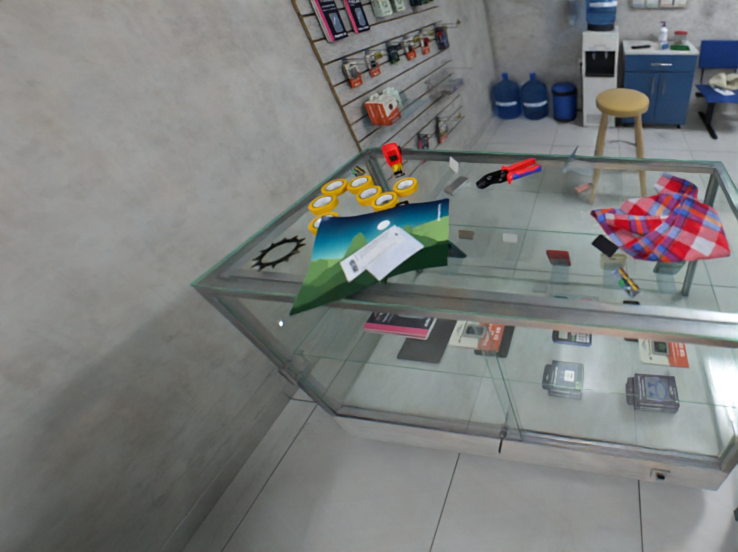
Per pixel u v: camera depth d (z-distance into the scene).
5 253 0.588
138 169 0.753
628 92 1.869
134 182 0.747
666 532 0.860
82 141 0.671
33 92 0.612
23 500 0.613
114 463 0.728
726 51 2.731
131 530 0.757
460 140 2.443
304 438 1.048
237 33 0.948
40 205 0.623
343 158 1.347
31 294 0.616
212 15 0.887
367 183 0.834
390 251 0.635
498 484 0.946
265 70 1.029
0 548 0.591
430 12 1.951
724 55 2.743
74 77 0.659
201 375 0.883
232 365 0.958
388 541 0.857
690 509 0.895
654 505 0.903
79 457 0.678
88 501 0.692
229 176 0.937
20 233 0.602
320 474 0.973
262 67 1.020
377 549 0.846
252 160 0.998
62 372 0.654
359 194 0.795
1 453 0.589
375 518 0.893
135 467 0.761
